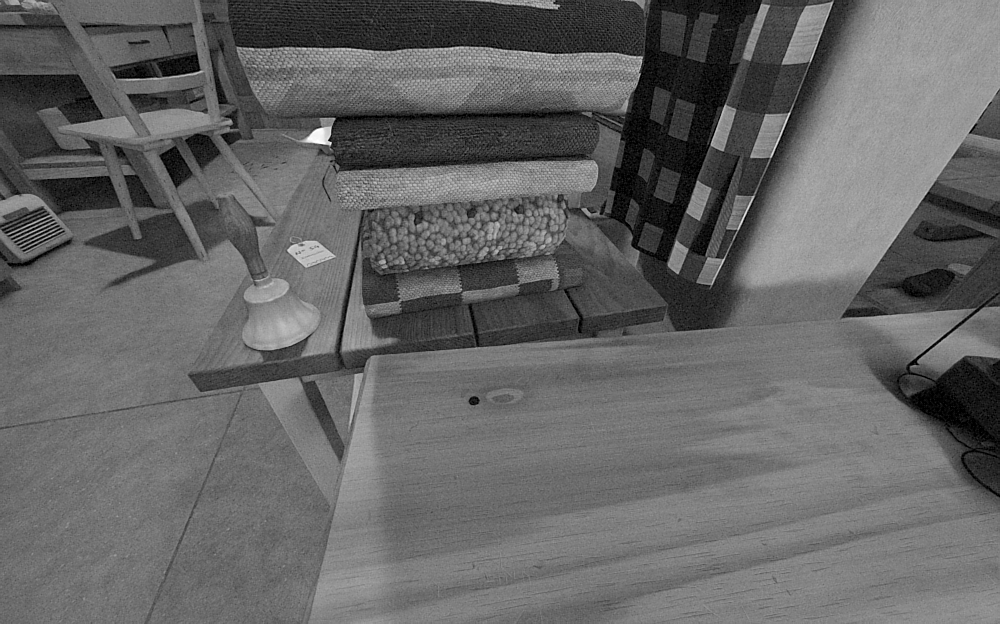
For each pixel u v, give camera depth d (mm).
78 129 1349
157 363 1080
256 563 697
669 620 204
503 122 355
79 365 1067
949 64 441
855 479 270
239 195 2057
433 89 313
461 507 248
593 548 231
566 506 250
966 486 268
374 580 215
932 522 248
